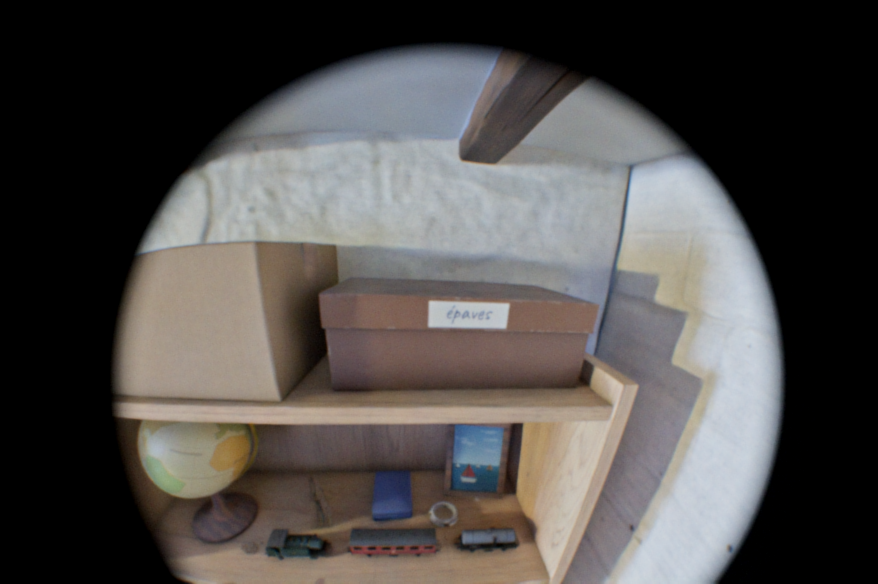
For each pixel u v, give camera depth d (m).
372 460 0.685
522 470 0.622
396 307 0.301
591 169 0.499
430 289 0.357
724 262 0.335
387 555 0.501
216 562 0.442
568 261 0.567
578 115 0.335
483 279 0.563
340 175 0.469
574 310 0.329
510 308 0.318
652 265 0.480
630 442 0.540
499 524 0.577
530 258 0.558
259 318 0.263
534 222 0.532
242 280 0.249
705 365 0.379
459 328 0.319
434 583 0.459
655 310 0.478
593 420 0.339
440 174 0.486
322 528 0.540
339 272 0.531
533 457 0.566
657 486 0.467
